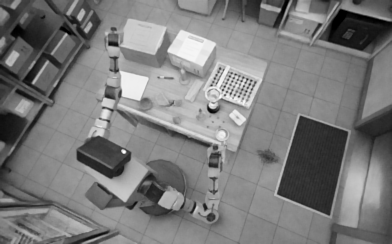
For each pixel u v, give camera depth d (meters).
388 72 2.290
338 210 2.291
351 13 2.441
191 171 2.503
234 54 1.904
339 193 2.341
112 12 3.296
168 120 1.752
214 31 3.080
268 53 2.920
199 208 1.245
